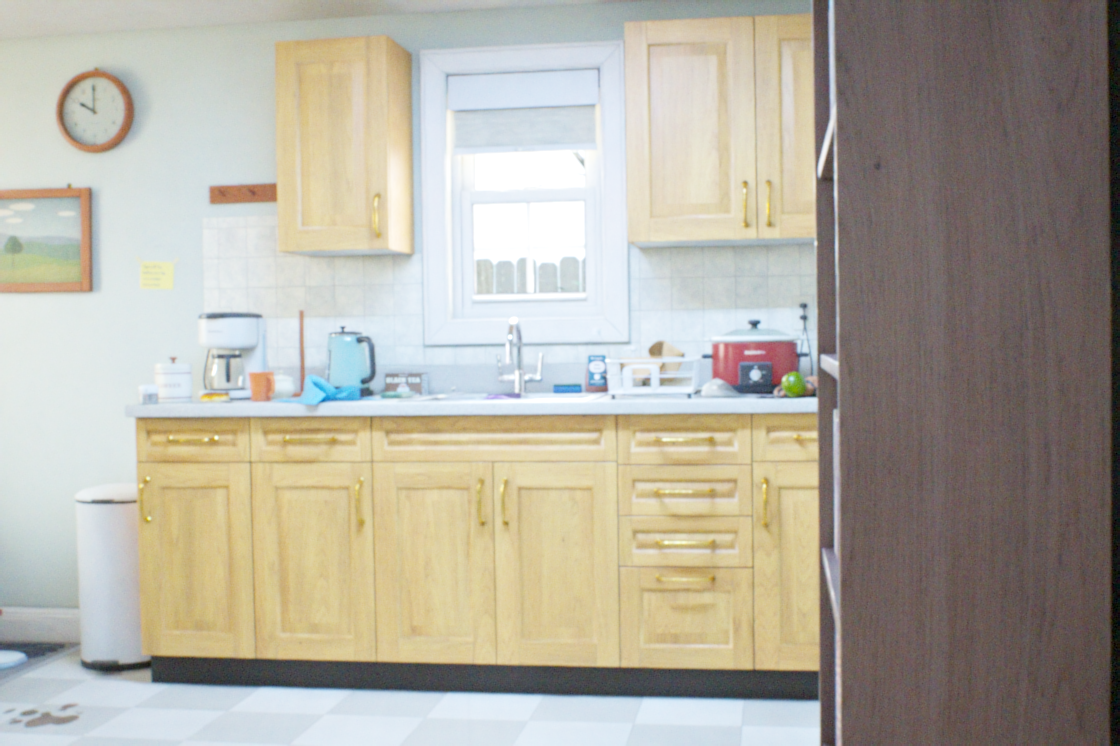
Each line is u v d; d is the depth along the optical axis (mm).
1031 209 1403
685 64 4331
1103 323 1396
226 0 4542
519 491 4177
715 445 4082
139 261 4973
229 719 4003
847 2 1425
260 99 4884
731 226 4325
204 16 4760
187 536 4342
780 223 4302
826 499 2206
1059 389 1405
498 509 4182
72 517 5050
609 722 3922
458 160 4844
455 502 4203
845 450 1441
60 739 3810
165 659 4432
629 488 4118
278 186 4549
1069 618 1411
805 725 3857
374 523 4244
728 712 4004
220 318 4593
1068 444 1405
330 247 4529
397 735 3824
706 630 4098
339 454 4254
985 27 1404
